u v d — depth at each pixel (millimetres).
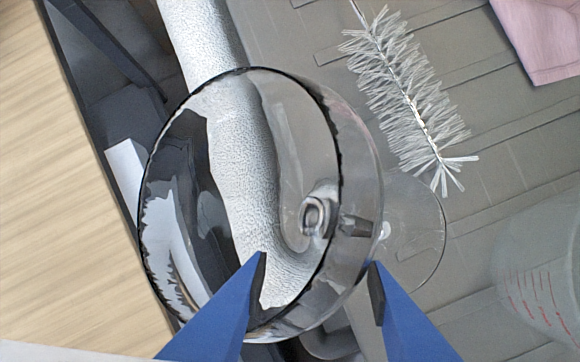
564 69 398
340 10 417
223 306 136
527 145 391
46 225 535
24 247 533
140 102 1183
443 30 410
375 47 380
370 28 383
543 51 395
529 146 391
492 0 398
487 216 381
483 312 371
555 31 396
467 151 390
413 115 364
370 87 405
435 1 415
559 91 397
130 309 516
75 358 78
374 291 162
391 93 382
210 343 116
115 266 524
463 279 376
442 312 371
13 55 572
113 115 1181
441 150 391
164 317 515
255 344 1078
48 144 551
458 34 409
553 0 407
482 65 401
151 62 1360
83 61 1371
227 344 117
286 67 411
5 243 534
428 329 131
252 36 417
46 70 566
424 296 376
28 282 526
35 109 559
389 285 159
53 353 78
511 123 392
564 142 390
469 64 404
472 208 385
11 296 524
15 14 581
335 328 1220
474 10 412
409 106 365
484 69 400
